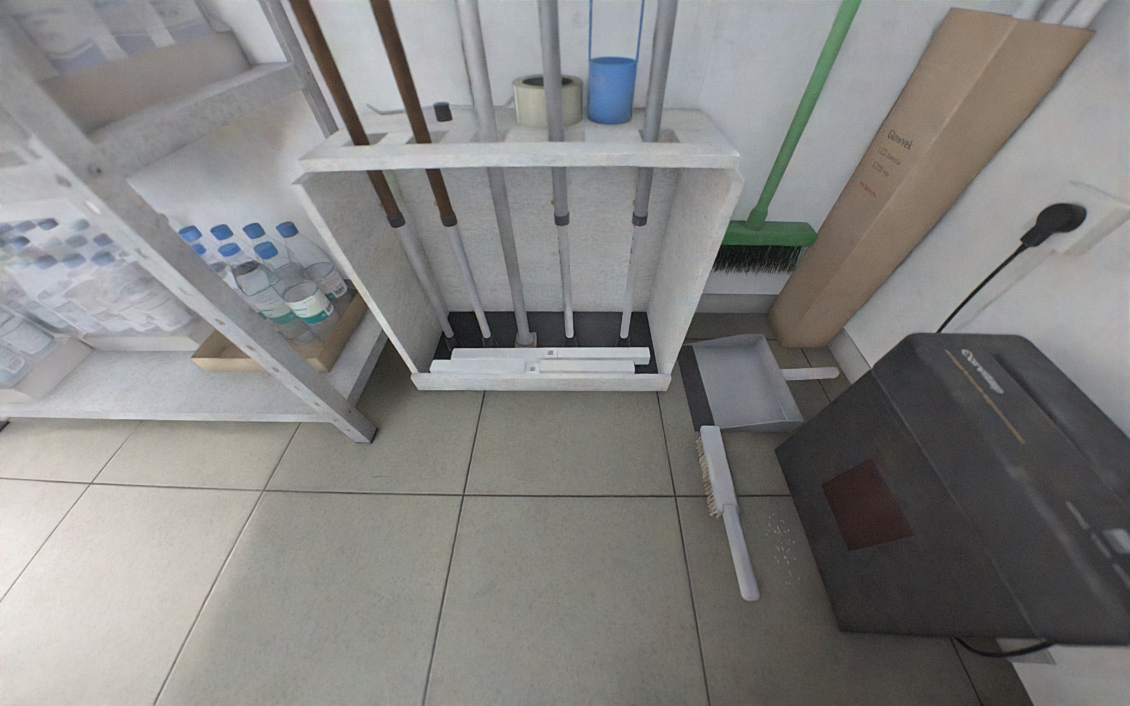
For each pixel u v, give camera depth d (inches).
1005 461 11.19
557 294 33.27
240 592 19.93
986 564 11.75
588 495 23.89
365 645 18.48
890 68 19.10
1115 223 13.57
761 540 21.96
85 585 19.78
